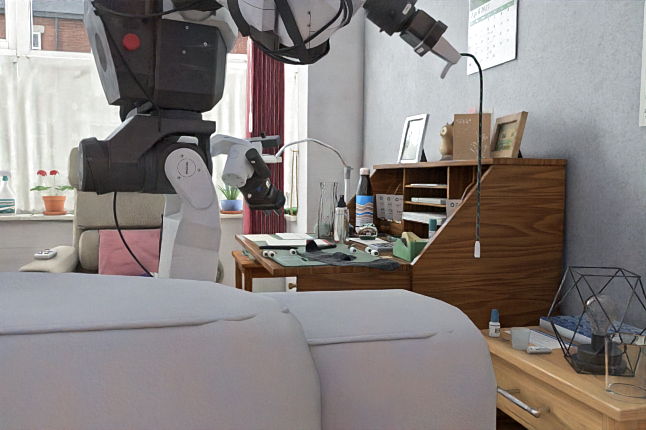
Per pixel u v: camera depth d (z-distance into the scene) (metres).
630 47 1.355
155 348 0.280
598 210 1.462
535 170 1.524
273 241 1.912
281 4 0.902
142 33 1.156
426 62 2.436
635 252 1.346
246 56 3.825
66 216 3.404
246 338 0.297
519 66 1.787
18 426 0.254
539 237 1.542
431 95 2.392
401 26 1.130
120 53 1.124
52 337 0.273
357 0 1.036
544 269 1.553
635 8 1.340
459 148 1.703
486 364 0.405
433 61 2.371
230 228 3.699
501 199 1.504
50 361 0.267
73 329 0.277
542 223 1.541
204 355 0.285
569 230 1.569
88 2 1.209
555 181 1.542
